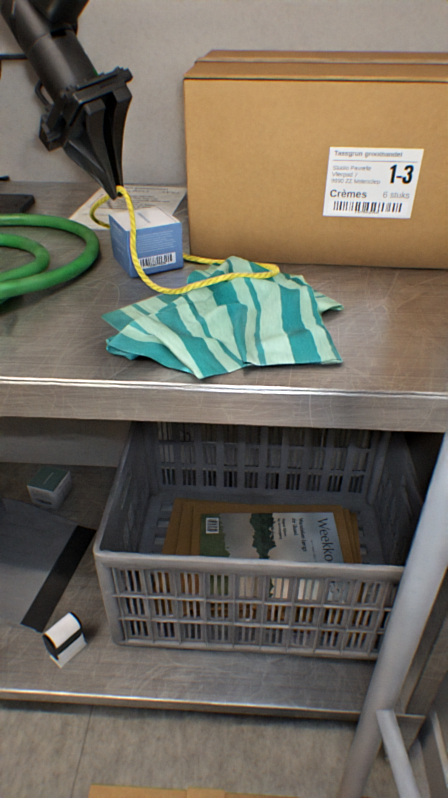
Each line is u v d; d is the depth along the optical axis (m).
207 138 0.615
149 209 0.685
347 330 0.561
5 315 0.587
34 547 1.151
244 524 1.155
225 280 0.600
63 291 0.632
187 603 0.896
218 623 0.915
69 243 0.748
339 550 1.102
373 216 0.648
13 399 0.508
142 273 0.627
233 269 0.621
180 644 0.960
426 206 0.636
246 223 0.667
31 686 0.928
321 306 0.585
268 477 1.319
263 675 0.943
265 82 0.577
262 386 0.484
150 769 1.007
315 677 0.940
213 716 1.079
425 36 0.832
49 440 1.371
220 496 1.254
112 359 0.518
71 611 1.039
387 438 1.113
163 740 1.045
